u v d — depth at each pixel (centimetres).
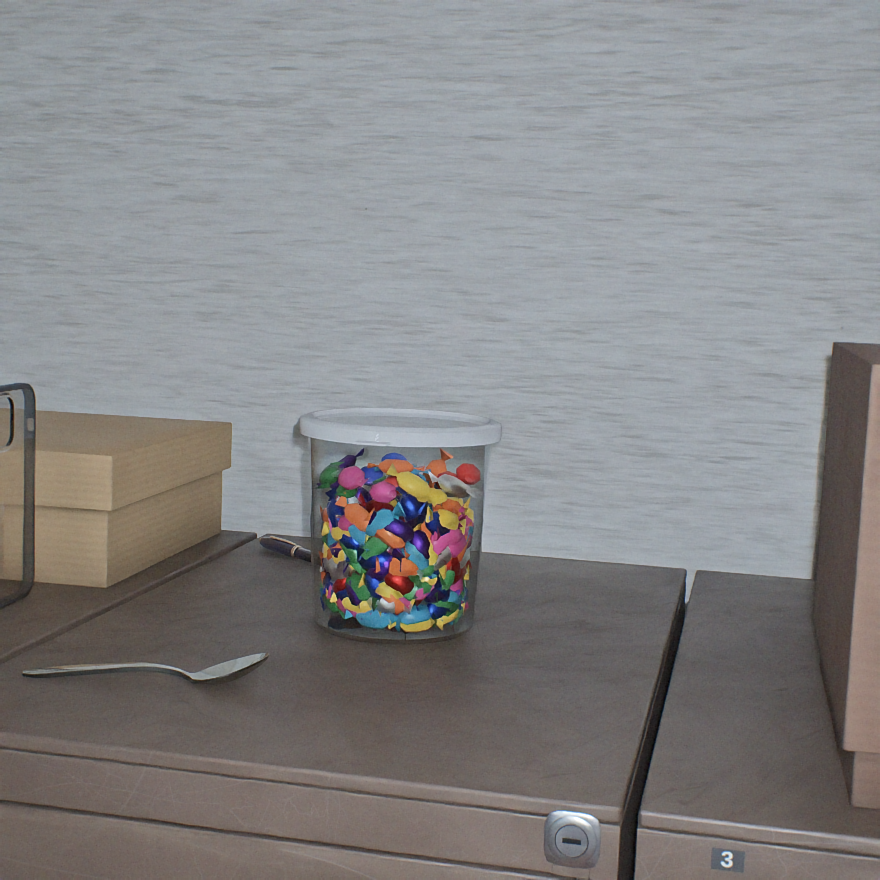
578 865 70.5
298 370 139.4
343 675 90.8
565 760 76.4
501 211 133.2
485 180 133.2
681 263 129.9
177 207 140.5
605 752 78.0
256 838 74.7
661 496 132.6
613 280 131.5
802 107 126.0
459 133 133.3
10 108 143.5
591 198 131.1
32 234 144.4
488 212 133.4
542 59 130.8
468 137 133.1
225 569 121.3
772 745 80.3
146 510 119.5
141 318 142.6
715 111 127.8
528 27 130.8
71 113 142.0
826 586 87.5
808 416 128.7
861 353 78.9
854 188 125.7
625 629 105.8
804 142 126.3
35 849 77.7
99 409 144.8
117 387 144.0
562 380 133.5
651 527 133.1
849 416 78.7
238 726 79.9
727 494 131.2
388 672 91.9
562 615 109.5
